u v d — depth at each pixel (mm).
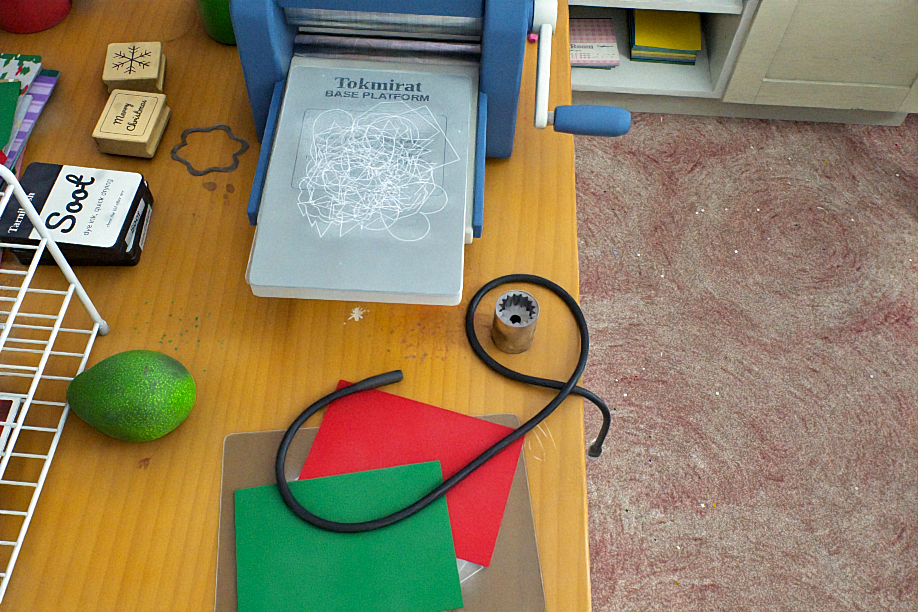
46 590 575
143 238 728
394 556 590
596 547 1489
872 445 1608
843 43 1793
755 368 1690
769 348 1715
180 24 879
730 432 1614
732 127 2040
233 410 650
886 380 1684
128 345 677
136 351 606
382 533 598
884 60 1825
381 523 596
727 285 1794
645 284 1790
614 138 2009
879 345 1727
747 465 1579
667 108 2044
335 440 635
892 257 1847
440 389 665
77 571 582
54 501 608
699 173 1959
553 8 705
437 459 630
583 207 1895
